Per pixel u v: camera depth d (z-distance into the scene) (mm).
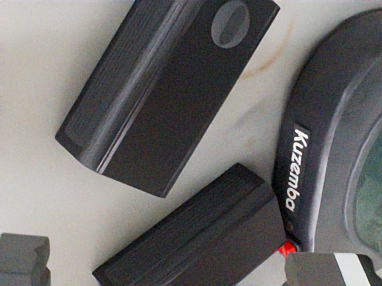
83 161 272
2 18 251
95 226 329
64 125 287
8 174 284
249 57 299
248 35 291
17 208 295
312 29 364
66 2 265
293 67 368
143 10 276
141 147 282
